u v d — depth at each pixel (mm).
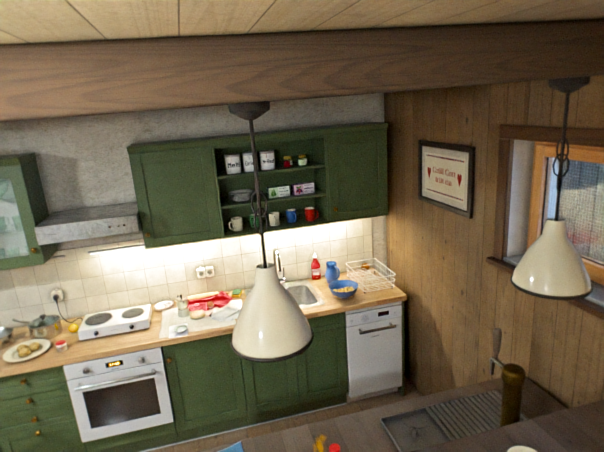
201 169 2975
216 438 3264
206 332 2961
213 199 3038
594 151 1895
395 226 3615
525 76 1108
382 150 3252
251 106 984
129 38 880
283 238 3580
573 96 1820
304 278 3716
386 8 776
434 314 3189
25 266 2849
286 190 3248
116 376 2881
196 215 3045
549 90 1933
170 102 921
